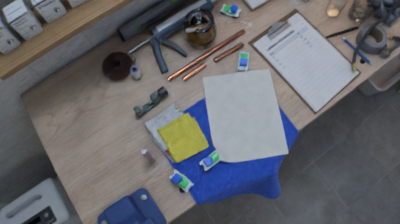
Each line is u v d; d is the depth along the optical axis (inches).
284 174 68.59
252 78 38.23
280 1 42.09
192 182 34.47
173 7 40.89
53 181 50.76
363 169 68.41
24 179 59.61
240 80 38.17
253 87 37.85
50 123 37.11
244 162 35.04
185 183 33.44
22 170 55.99
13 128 43.59
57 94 38.32
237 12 40.37
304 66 38.68
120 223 30.37
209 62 39.25
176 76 38.33
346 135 71.10
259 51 39.49
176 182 33.03
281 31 40.27
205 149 35.60
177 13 39.51
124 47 40.22
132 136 36.42
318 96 37.37
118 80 38.73
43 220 47.81
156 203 33.95
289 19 40.94
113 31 40.36
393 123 71.70
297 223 65.13
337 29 40.56
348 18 41.12
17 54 27.38
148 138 36.32
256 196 67.22
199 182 34.44
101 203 34.00
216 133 36.14
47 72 38.65
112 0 28.97
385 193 66.51
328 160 69.32
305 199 66.71
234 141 35.81
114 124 36.93
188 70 38.96
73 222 51.96
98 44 40.64
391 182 67.25
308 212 65.80
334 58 38.98
